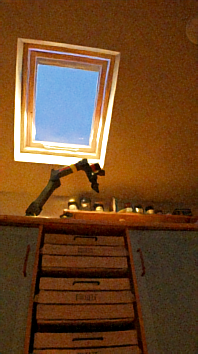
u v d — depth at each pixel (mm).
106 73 1964
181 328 958
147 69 1728
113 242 1238
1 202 1924
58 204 2022
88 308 965
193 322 984
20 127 2008
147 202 2228
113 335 898
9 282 1008
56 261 1102
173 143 2017
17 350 815
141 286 1083
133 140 1961
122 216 1873
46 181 2025
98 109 2089
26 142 2136
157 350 878
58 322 914
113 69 1898
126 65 1699
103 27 1567
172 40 1654
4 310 915
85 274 1145
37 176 1994
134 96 1806
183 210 2041
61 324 950
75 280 1049
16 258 1099
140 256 1163
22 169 1951
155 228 1350
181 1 1538
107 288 1047
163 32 1623
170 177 2161
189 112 1913
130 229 1318
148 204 2211
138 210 1979
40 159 2013
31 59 1842
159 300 1043
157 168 2103
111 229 1324
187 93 1842
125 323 1015
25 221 1217
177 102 1865
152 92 1808
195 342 918
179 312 1012
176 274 1158
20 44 1635
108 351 849
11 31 1504
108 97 1991
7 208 1891
